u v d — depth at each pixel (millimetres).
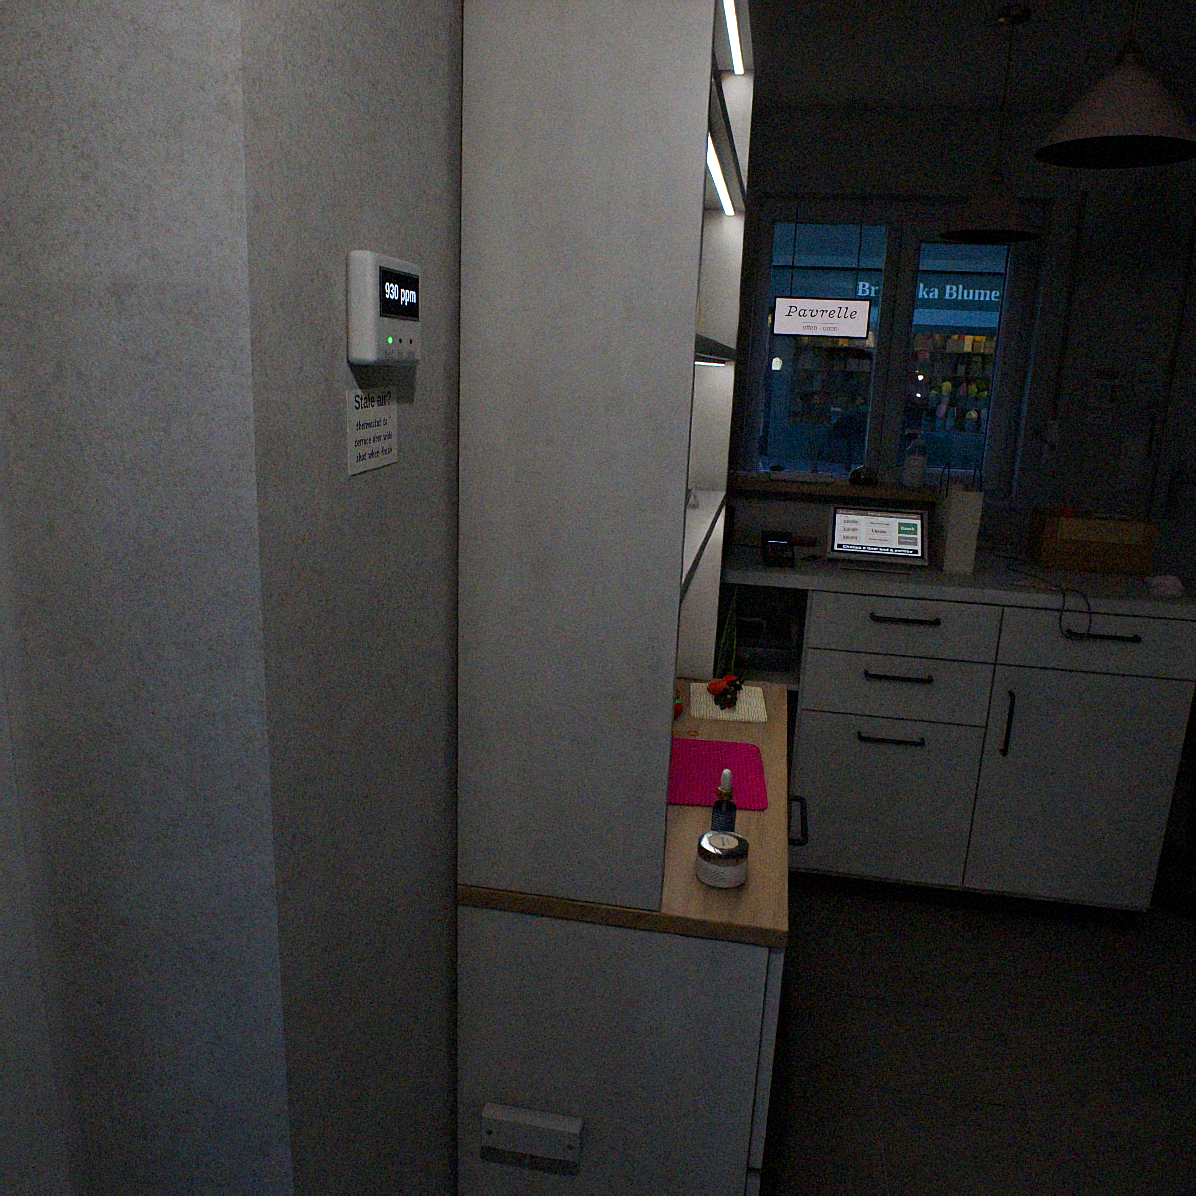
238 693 705
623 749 1093
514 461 1039
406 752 999
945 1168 1762
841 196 4121
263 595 687
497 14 938
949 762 2494
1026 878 2527
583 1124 1221
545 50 938
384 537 896
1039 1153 1805
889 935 2510
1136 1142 1833
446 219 984
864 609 2443
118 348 660
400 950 1028
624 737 1089
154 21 604
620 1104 1204
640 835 1113
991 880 2546
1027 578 2530
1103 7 2717
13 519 706
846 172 4019
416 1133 1131
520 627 1081
